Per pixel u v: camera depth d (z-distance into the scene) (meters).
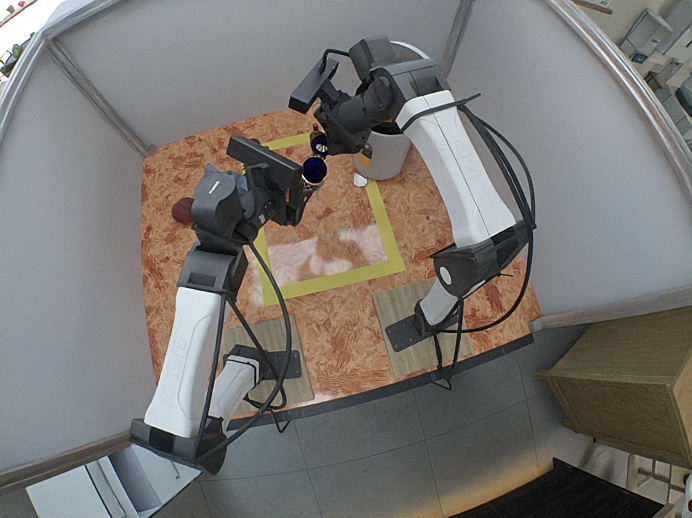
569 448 1.370
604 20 0.705
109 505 0.592
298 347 0.721
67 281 0.466
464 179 0.308
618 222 0.440
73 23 0.369
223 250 0.398
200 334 0.331
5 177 0.319
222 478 1.342
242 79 0.758
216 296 0.351
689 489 0.586
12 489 0.183
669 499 0.751
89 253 0.554
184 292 0.350
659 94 1.037
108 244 0.636
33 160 0.391
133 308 0.693
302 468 1.377
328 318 0.753
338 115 0.446
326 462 1.389
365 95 0.402
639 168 0.361
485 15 0.593
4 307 0.295
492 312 0.758
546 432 1.409
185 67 0.648
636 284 0.419
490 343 0.736
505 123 0.706
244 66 0.716
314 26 0.650
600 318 0.502
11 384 0.270
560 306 0.668
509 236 0.320
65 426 0.351
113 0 0.374
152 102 0.711
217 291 0.352
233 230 0.407
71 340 0.439
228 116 0.883
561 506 0.916
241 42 0.637
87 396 0.435
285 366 0.323
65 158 0.492
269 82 0.801
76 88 0.519
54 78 0.432
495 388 1.493
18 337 0.311
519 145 0.681
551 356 1.534
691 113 0.899
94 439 0.407
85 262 0.535
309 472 1.371
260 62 0.720
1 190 0.310
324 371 0.718
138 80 0.621
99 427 0.434
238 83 0.768
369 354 0.730
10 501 1.086
